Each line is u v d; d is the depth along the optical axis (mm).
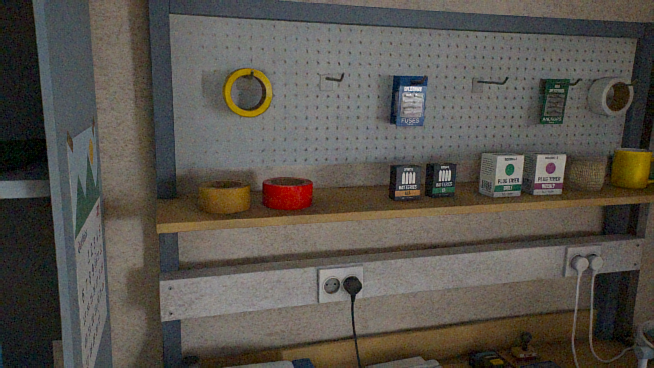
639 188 1285
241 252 1217
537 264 1343
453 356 1422
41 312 1093
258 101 1122
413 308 1394
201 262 1193
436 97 1248
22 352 1098
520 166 1163
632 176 1278
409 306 1389
